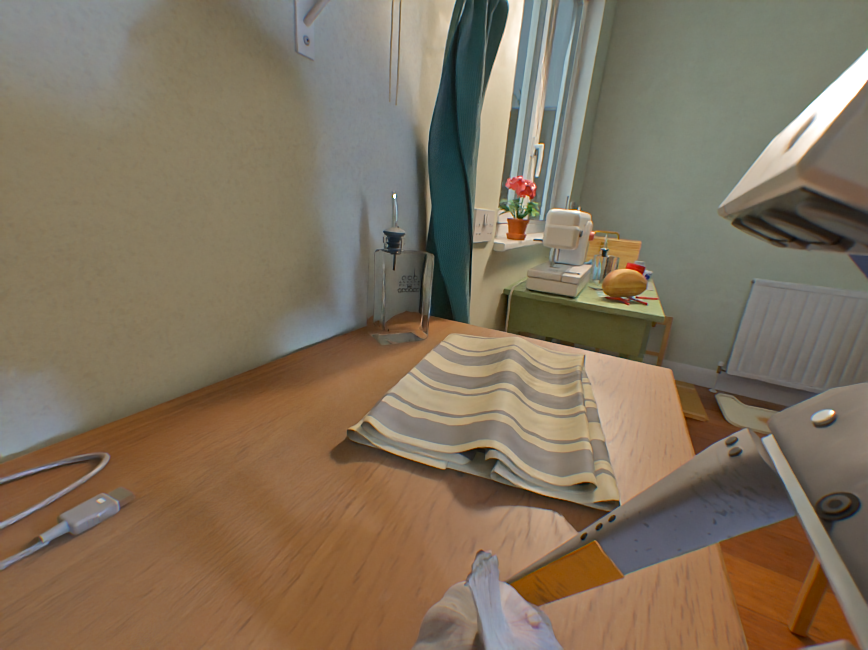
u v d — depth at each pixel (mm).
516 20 958
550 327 1297
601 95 2461
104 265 301
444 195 661
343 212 525
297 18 404
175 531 220
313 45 427
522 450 295
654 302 1303
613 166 2510
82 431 310
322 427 325
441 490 267
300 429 320
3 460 273
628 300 1223
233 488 253
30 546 202
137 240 317
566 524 249
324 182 484
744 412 2158
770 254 2270
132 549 207
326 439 310
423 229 735
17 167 252
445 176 661
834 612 1097
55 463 259
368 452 299
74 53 265
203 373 389
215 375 401
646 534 140
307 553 212
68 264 282
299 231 463
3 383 265
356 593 194
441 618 146
